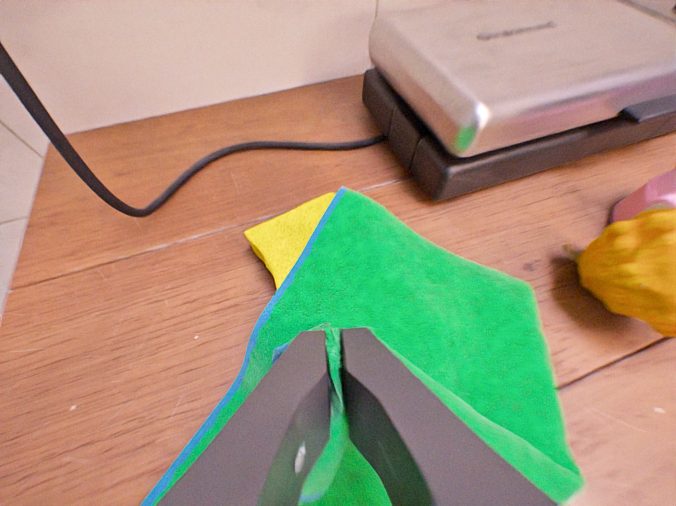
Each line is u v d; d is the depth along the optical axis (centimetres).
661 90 17.2
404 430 5.5
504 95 14.5
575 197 20.7
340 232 15.3
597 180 21.6
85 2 19.5
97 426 13.5
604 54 16.6
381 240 15.2
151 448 13.1
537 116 15.2
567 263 17.9
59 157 23.7
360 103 27.3
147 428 13.5
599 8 20.2
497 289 14.8
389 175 22.1
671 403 13.8
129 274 17.8
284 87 28.9
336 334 9.0
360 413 7.2
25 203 29.5
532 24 18.8
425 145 18.5
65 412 13.9
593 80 15.4
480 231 19.2
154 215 20.3
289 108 27.0
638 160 22.7
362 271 14.3
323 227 15.5
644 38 17.7
